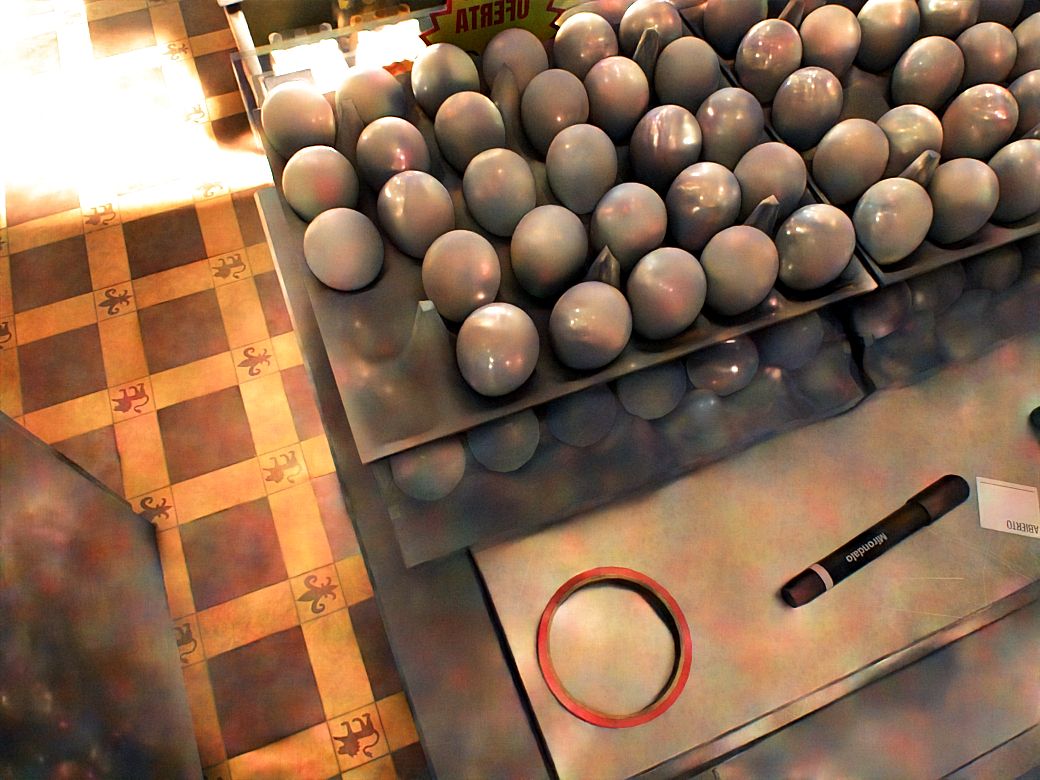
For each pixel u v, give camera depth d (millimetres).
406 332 405
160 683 1322
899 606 418
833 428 468
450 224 408
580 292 365
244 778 1368
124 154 2061
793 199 417
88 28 2303
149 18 2331
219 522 1590
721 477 450
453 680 392
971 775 493
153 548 1527
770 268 383
